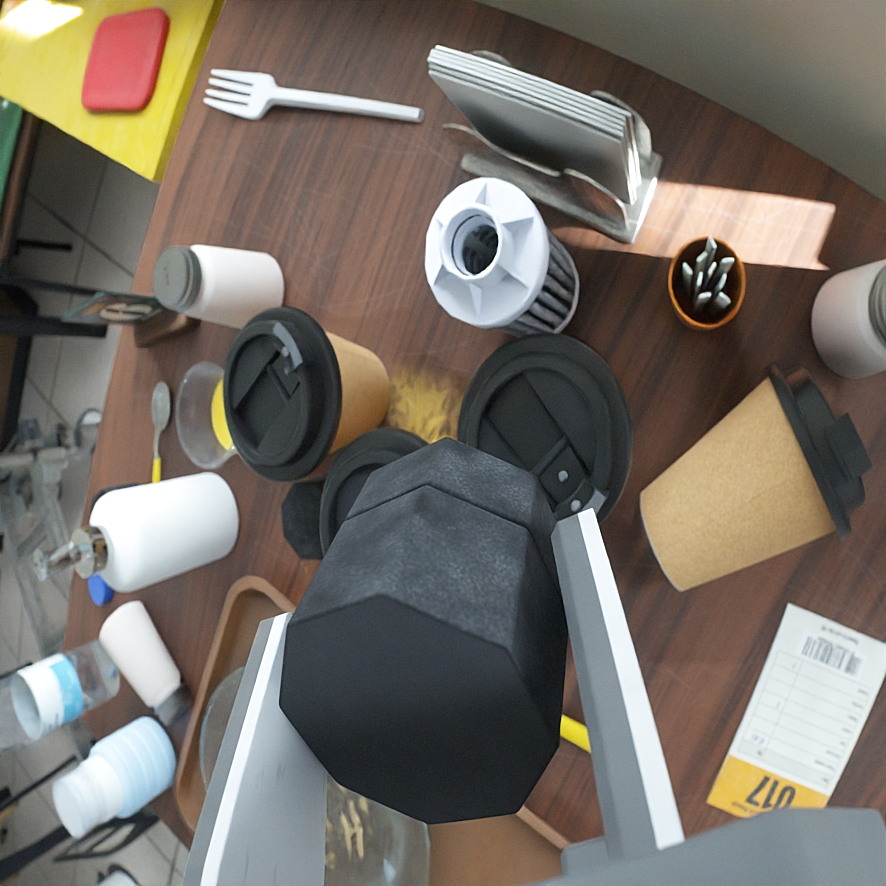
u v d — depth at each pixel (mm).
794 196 326
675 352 363
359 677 95
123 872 1862
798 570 341
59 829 1680
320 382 336
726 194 342
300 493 423
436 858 454
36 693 495
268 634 114
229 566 516
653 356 369
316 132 451
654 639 380
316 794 107
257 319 355
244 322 447
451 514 104
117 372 561
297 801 100
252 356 351
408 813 109
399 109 415
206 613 533
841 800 333
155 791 539
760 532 284
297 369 328
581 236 380
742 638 357
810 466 255
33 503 1646
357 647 92
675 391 365
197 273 385
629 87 359
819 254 323
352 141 439
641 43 428
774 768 350
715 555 302
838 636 331
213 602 528
